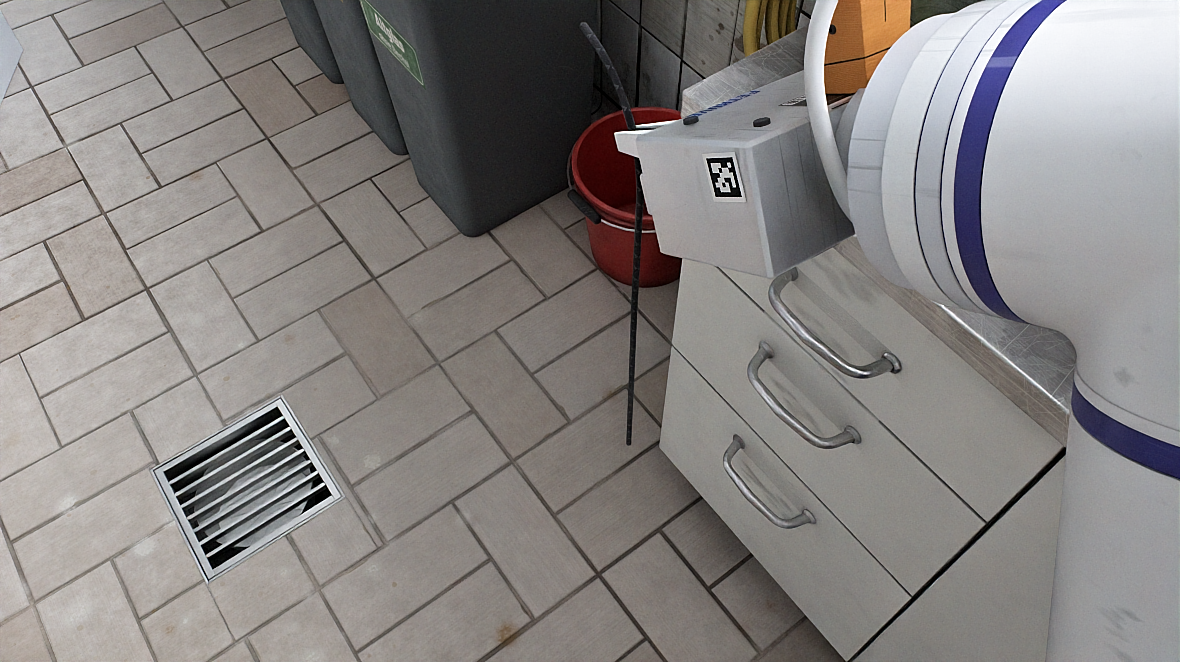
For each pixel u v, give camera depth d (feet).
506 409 5.100
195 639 4.372
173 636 4.381
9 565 4.590
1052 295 0.768
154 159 6.258
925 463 2.602
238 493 4.845
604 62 1.460
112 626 4.410
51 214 5.969
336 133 6.399
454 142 5.029
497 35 4.630
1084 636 0.806
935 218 0.821
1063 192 0.708
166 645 4.357
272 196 6.052
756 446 3.532
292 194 6.061
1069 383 1.963
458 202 5.510
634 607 4.450
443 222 5.911
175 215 5.959
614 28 5.793
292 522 4.717
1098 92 0.688
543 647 4.343
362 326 5.435
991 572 2.610
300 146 6.326
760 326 2.996
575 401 5.126
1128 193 0.666
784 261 0.992
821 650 4.327
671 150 1.039
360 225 5.899
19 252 5.790
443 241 5.825
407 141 5.696
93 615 4.442
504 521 4.713
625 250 5.242
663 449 4.499
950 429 2.414
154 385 5.203
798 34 2.657
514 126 5.243
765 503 3.760
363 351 5.330
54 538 4.672
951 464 2.495
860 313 2.481
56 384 5.210
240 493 4.856
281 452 4.983
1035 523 2.320
